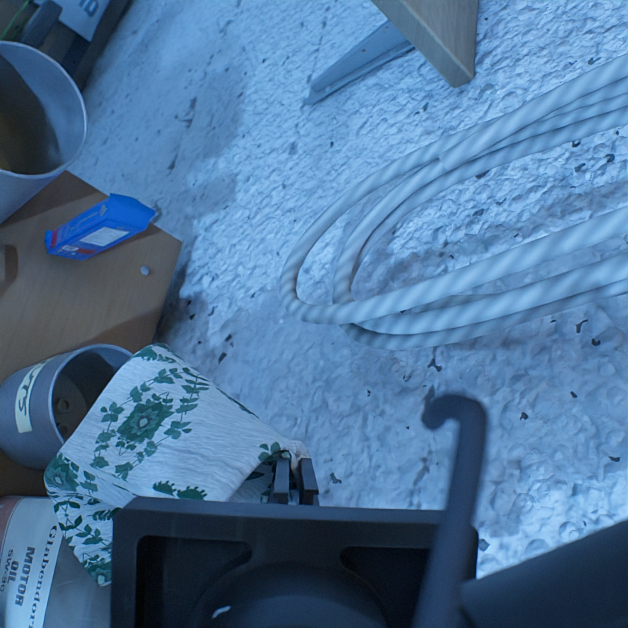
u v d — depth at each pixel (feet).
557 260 1.183
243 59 2.839
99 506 1.173
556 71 1.401
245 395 1.681
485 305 0.928
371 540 0.579
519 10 1.590
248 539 0.576
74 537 1.112
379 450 1.283
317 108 2.132
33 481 1.645
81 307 1.858
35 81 1.514
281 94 2.364
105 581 1.048
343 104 2.021
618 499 0.898
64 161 1.502
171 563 0.614
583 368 1.047
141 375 1.087
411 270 1.470
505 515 1.021
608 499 0.909
